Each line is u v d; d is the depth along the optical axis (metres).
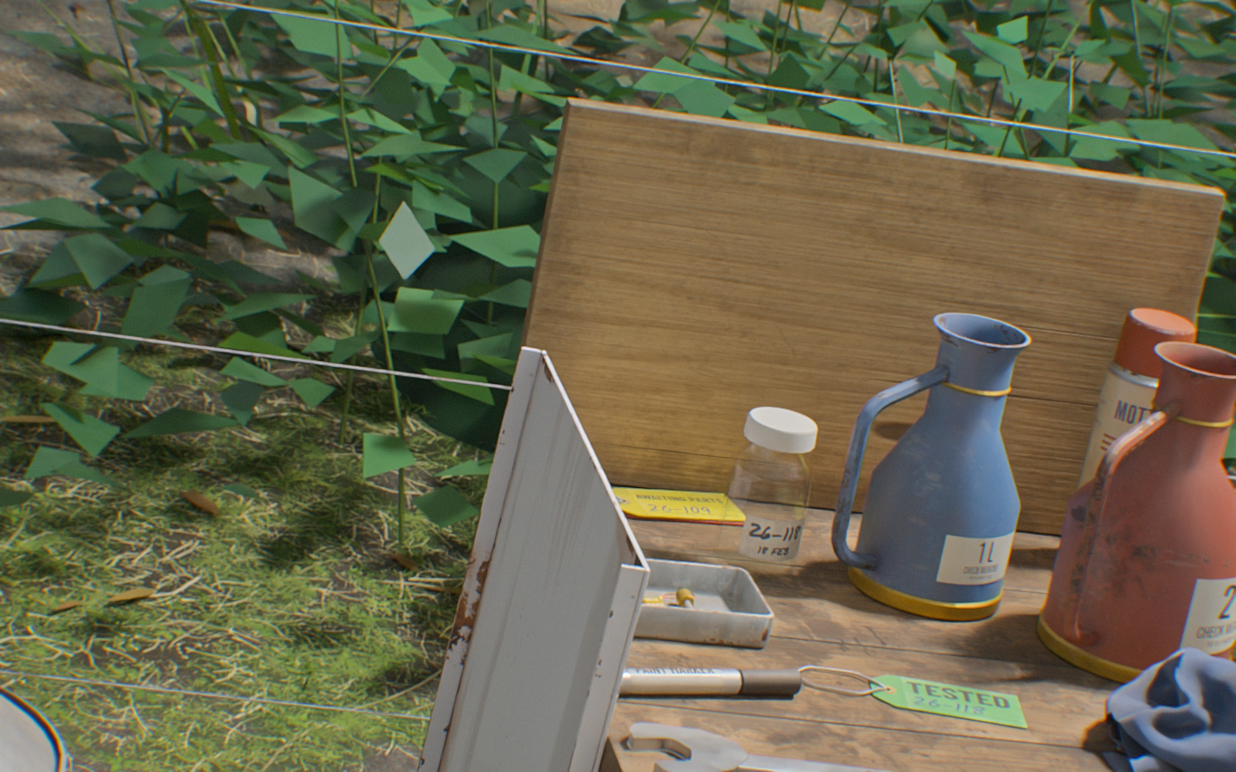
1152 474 2.575
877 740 2.398
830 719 2.418
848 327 2.772
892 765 2.363
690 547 2.686
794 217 2.732
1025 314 2.795
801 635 2.557
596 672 2.304
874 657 2.542
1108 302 2.804
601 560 2.398
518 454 2.696
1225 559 2.562
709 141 2.698
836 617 2.604
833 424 2.798
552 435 2.598
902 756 2.381
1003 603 2.698
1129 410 2.753
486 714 2.654
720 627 2.500
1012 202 2.760
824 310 2.763
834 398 2.791
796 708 2.426
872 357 2.784
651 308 2.737
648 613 2.484
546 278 2.713
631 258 2.720
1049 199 2.765
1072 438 2.840
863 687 2.484
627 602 2.291
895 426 2.808
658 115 2.685
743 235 2.730
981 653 2.590
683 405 2.770
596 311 2.730
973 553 2.624
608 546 2.386
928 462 2.622
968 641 2.608
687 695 2.411
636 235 2.714
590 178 2.691
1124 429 2.758
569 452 2.538
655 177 2.701
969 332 2.654
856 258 2.753
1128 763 2.435
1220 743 2.400
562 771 2.405
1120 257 2.793
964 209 2.755
